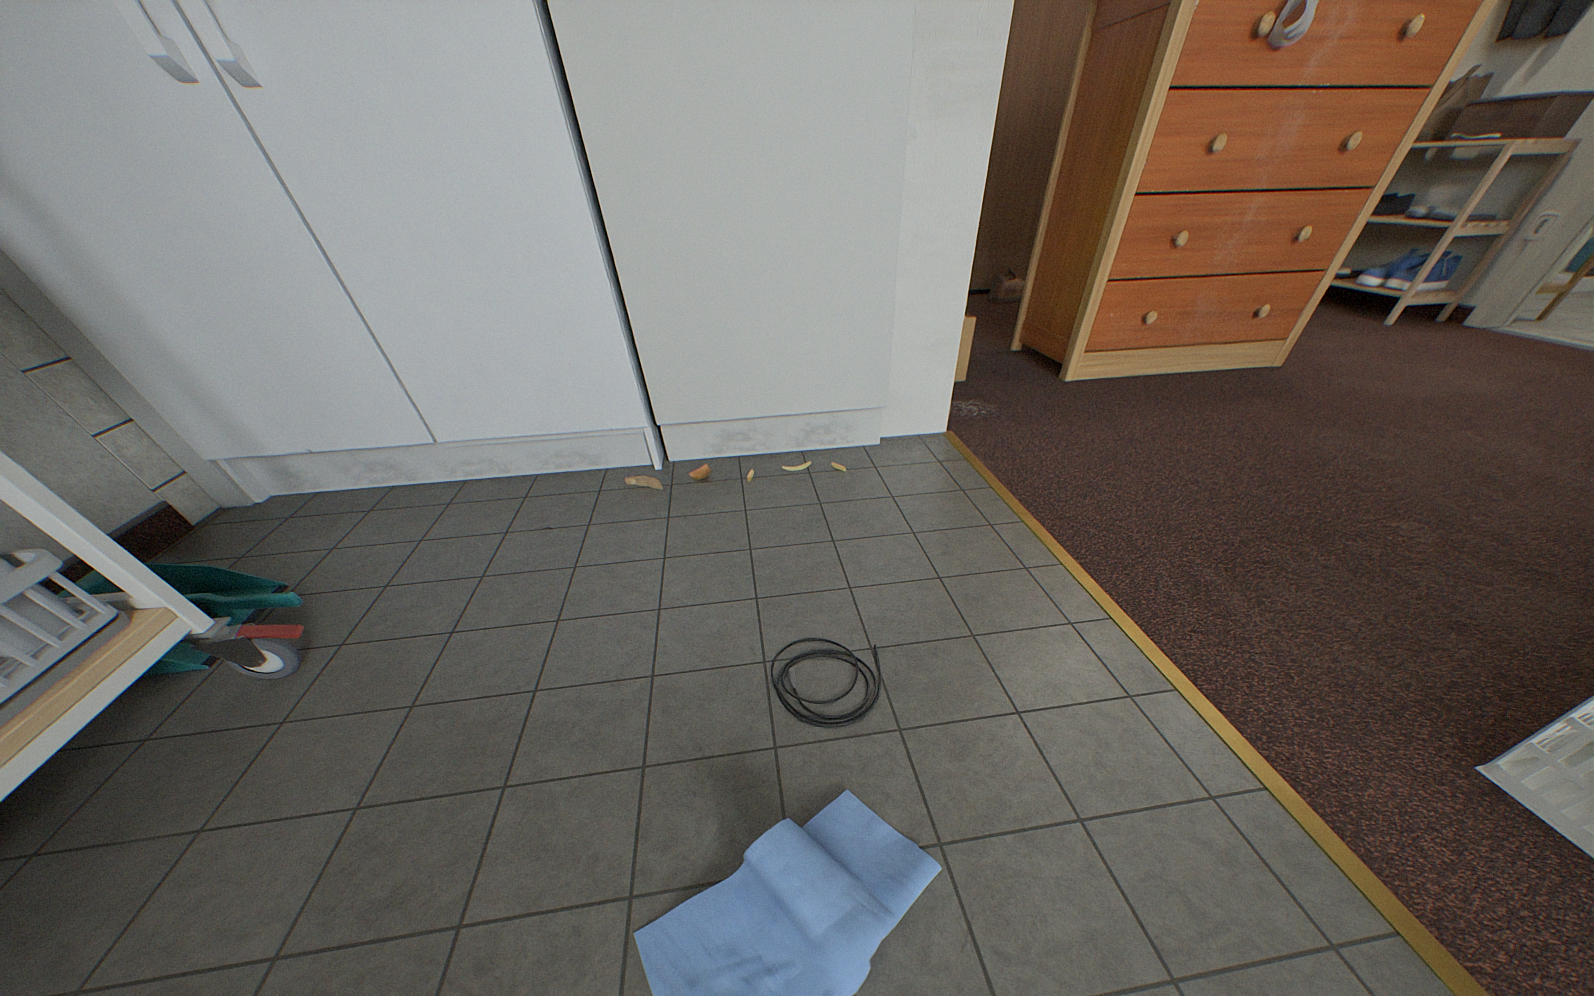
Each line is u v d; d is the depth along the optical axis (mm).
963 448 1234
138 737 632
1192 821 531
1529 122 1710
